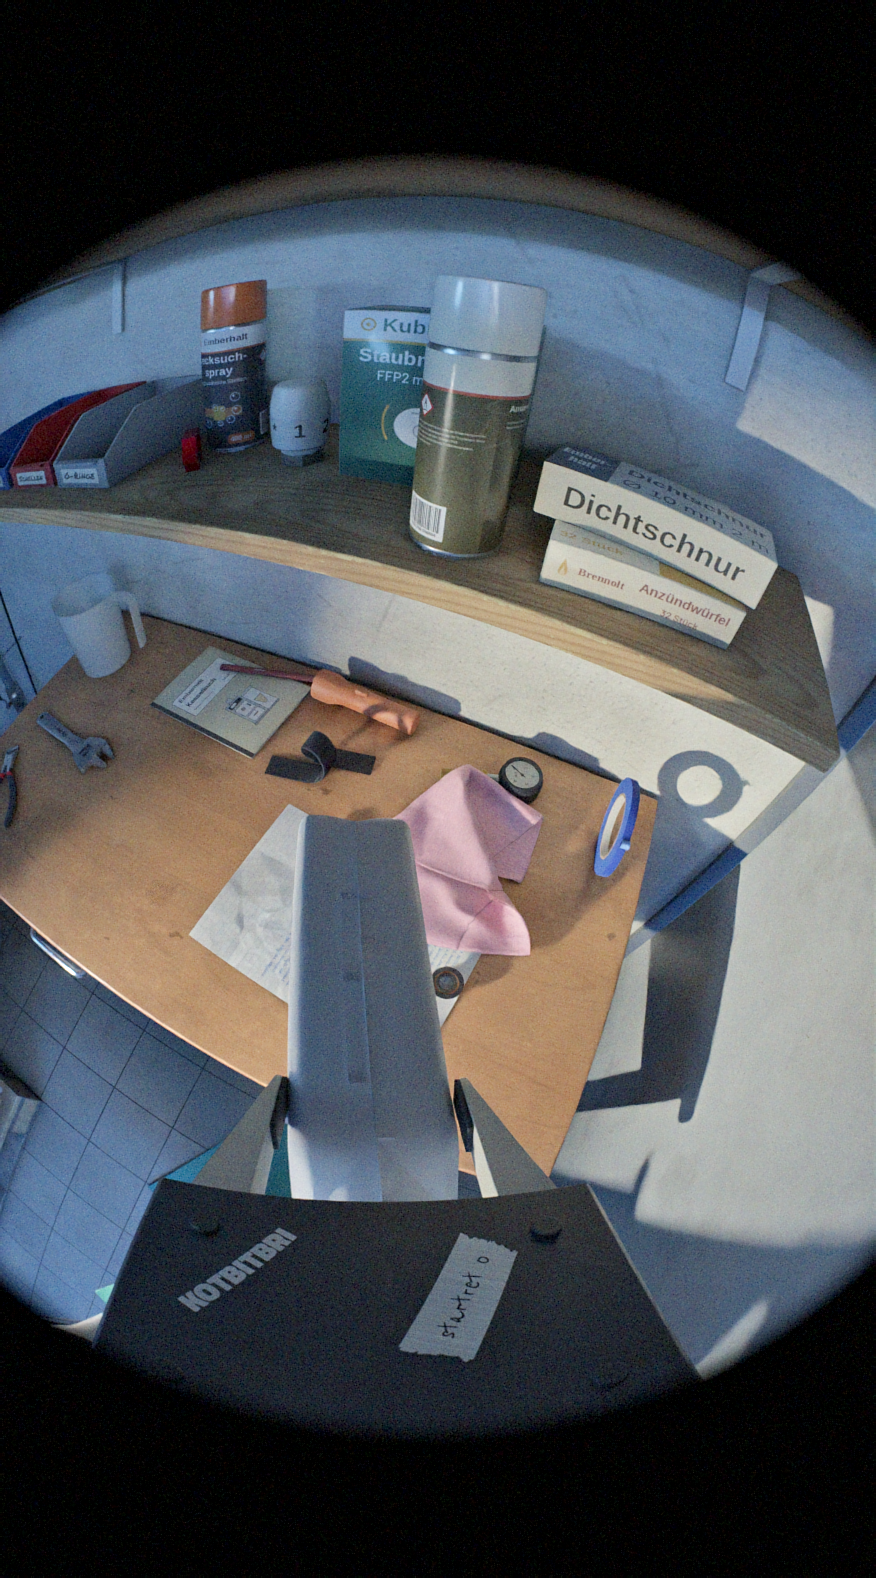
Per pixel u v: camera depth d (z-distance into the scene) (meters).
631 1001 0.963
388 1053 0.186
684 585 0.295
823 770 0.297
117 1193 0.966
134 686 0.782
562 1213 0.083
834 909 0.442
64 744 0.711
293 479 0.397
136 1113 1.115
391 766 0.736
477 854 0.654
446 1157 0.158
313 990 0.203
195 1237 0.068
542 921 0.634
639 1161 0.587
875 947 0.346
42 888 0.586
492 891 0.634
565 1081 0.530
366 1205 0.087
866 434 0.256
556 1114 0.509
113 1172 1.000
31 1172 0.918
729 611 0.295
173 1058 1.220
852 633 0.426
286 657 0.850
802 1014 0.422
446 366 0.228
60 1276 0.716
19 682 1.456
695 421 0.353
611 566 0.304
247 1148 0.129
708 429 0.353
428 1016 0.203
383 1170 0.149
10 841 0.614
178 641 0.843
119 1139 1.061
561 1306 0.056
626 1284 0.059
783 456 0.333
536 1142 0.490
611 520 0.301
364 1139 0.157
